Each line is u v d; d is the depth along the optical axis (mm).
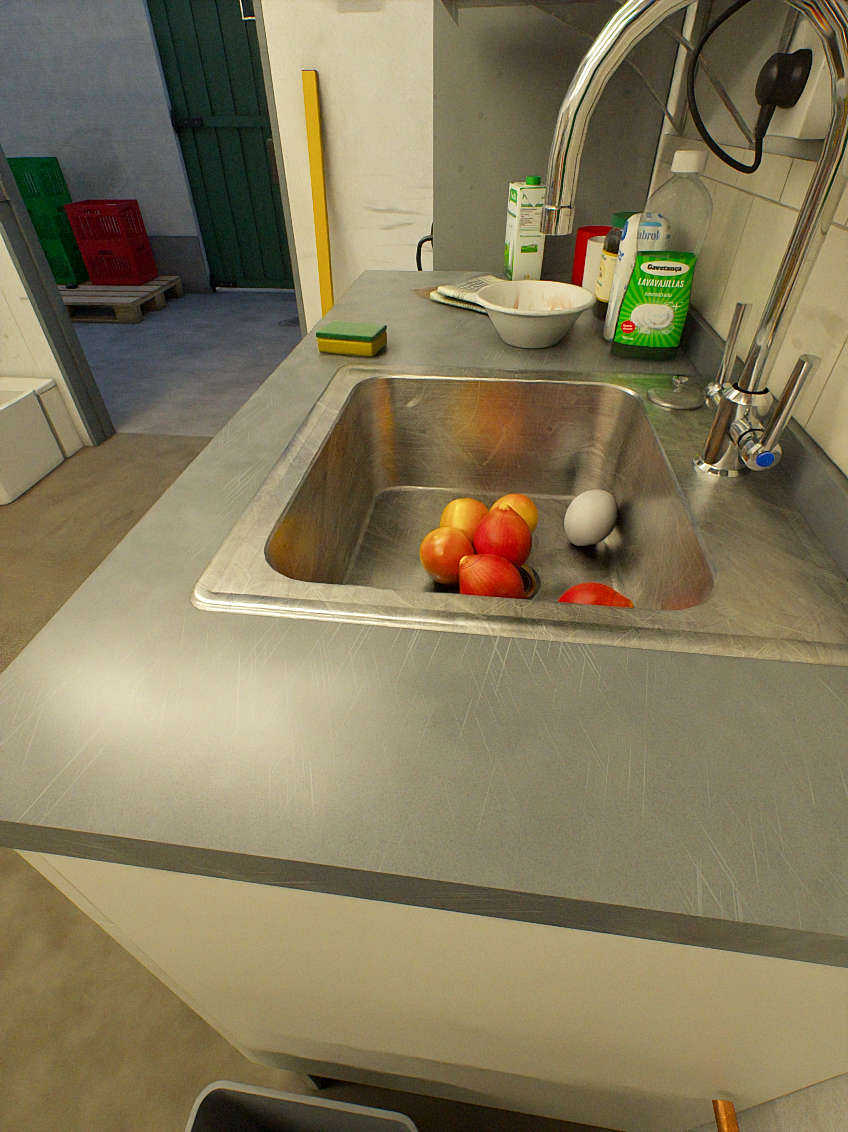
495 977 363
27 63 3794
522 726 325
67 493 2212
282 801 292
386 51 1534
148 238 4397
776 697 338
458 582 652
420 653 369
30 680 357
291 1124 714
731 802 288
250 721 330
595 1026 408
